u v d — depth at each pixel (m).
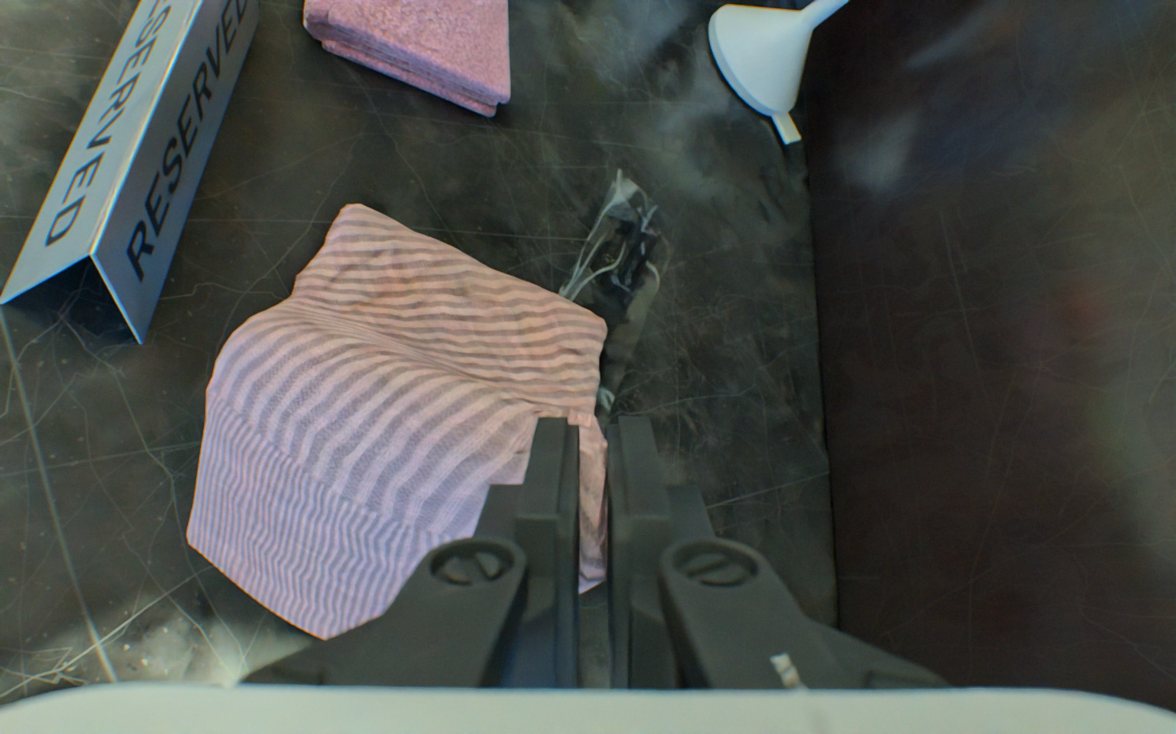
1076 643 0.240
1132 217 0.274
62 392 0.169
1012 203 0.319
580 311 0.242
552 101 0.313
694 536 0.097
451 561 0.081
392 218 0.243
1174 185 0.266
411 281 0.216
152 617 0.166
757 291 0.363
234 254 0.206
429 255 0.226
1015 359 0.294
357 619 0.153
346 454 0.136
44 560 0.156
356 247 0.213
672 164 0.353
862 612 0.309
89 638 0.157
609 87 0.342
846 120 0.425
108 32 0.203
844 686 0.060
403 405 0.134
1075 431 0.265
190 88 0.183
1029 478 0.273
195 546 0.171
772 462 0.325
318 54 0.247
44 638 0.152
